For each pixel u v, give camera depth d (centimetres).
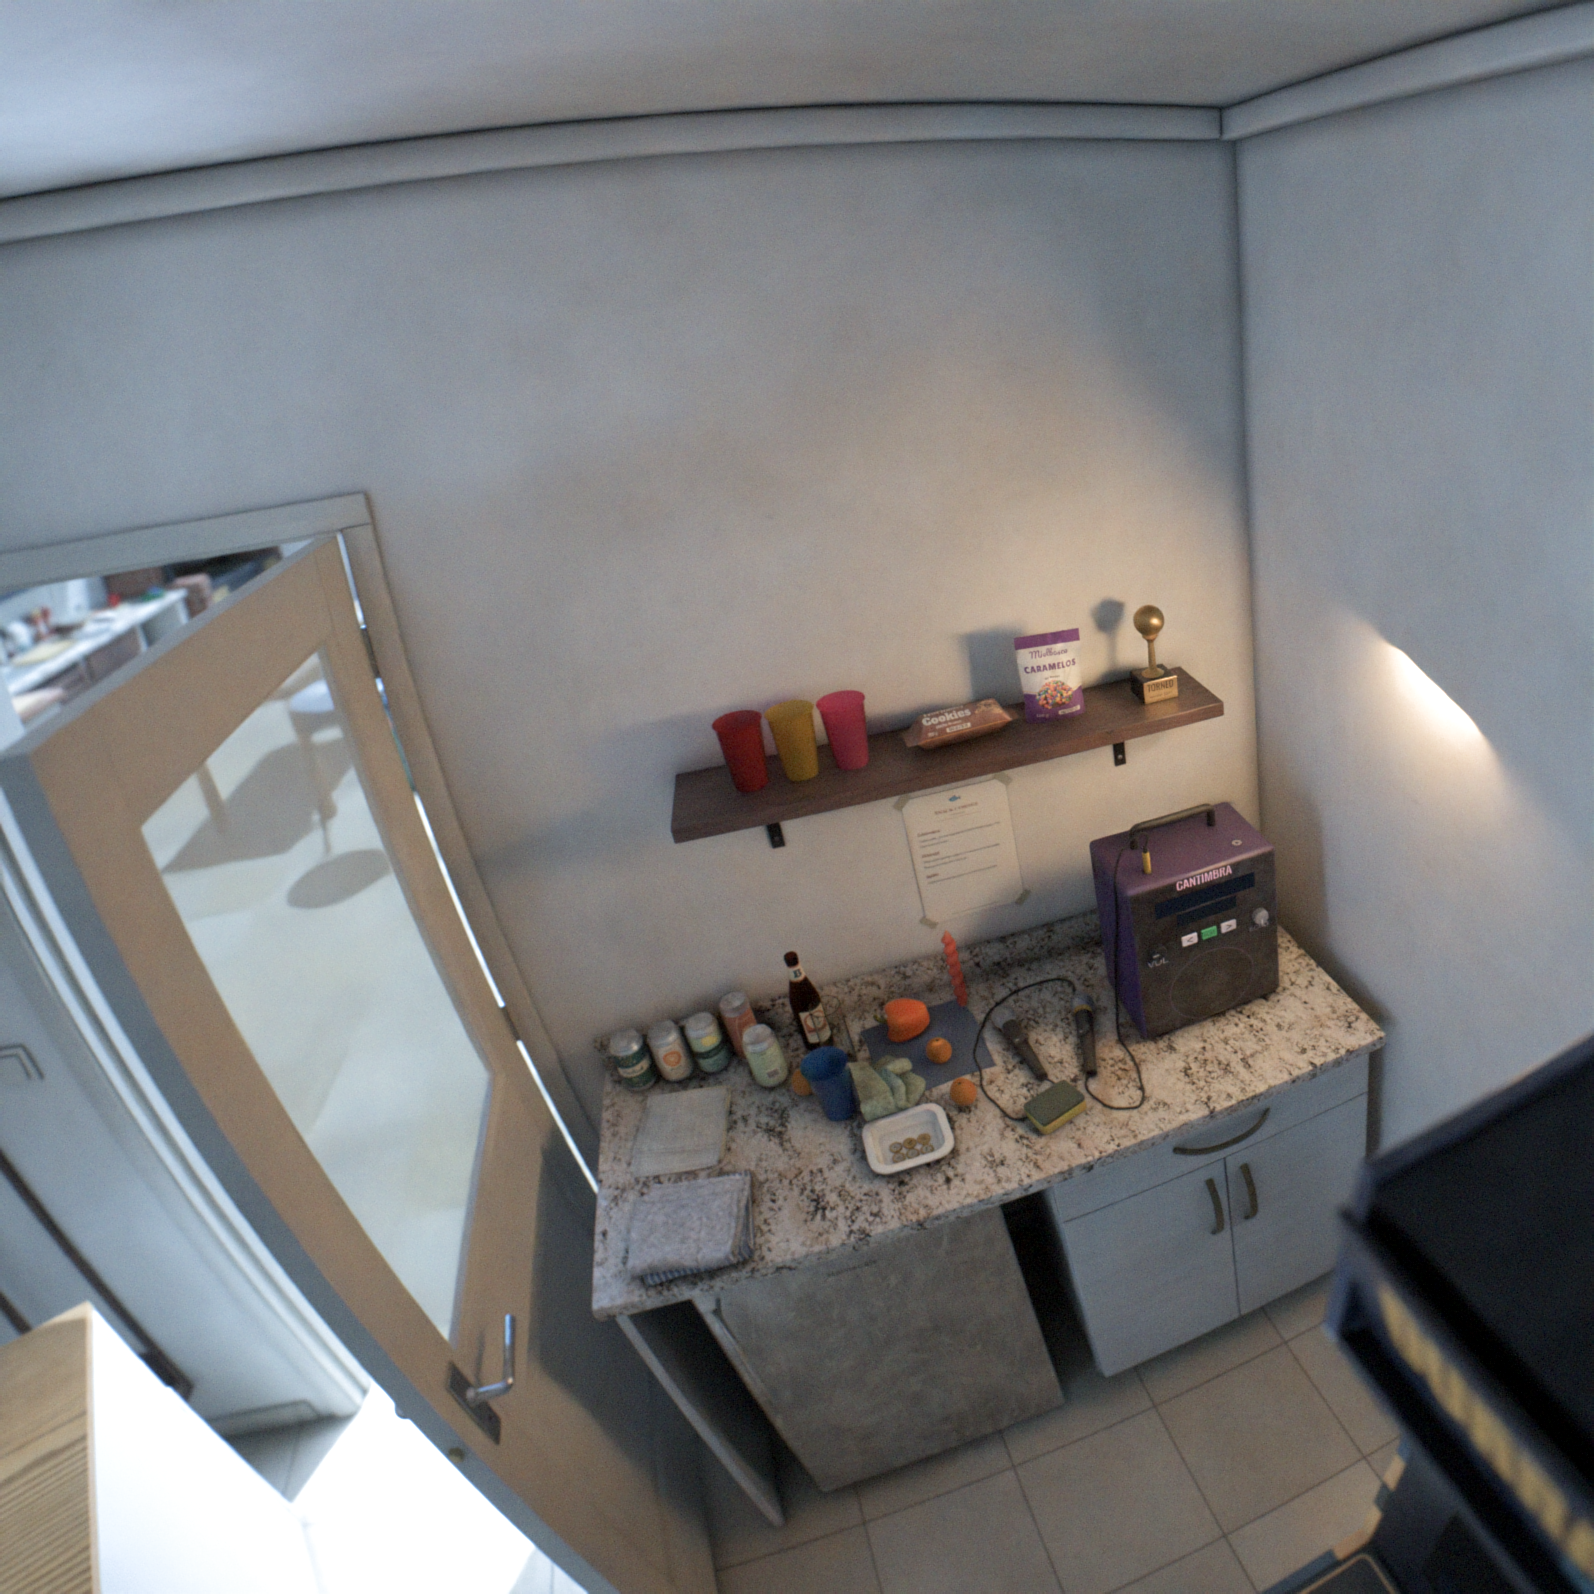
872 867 171.2
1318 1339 177.9
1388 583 156.8
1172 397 183.5
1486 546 134.1
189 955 59.3
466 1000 124.3
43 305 83.0
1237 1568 127.4
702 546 145.3
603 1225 115.0
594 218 126.3
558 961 142.2
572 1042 145.1
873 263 150.6
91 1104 95.8
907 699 168.9
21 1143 88.3
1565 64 106.1
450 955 122.7
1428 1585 64.7
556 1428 92.2
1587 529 116.6
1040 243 164.3
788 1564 119.5
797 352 147.3
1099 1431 155.2
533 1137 130.4
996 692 177.6
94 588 391.7
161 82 59.1
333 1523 101.4
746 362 143.4
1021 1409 152.3
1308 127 156.1
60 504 88.6
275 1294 117.1
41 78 48.6
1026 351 167.3
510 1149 119.0
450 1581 99.4
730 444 144.7
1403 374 144.8
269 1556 83.3
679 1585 99.8
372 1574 95.6
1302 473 175.6
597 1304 101.4
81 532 91.0
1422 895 160.8
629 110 118.8
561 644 135.7
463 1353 80.1
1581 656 120.4
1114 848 171.4
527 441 127.6
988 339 163.4
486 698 130.2
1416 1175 54.9
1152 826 171.8
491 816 133.0
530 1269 107.8
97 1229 95.8
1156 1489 143.1
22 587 88.7
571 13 73.9
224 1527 78.0
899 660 166.7
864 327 152.1
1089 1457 149.3
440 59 77.3
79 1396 67.3
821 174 143.0
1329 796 184.9
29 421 84.3
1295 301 168.6
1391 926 171.4
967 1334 141.3
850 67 114.9
